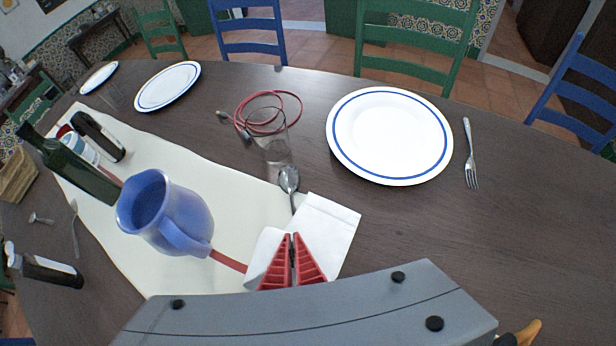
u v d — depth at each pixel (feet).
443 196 1.150
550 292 0.738
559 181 1.049
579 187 0.989
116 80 2.643
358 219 1.146
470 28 1.711
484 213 1.054
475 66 5.566
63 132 2.188
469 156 1.262
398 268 0.292
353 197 1.224
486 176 1.170
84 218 1.353
